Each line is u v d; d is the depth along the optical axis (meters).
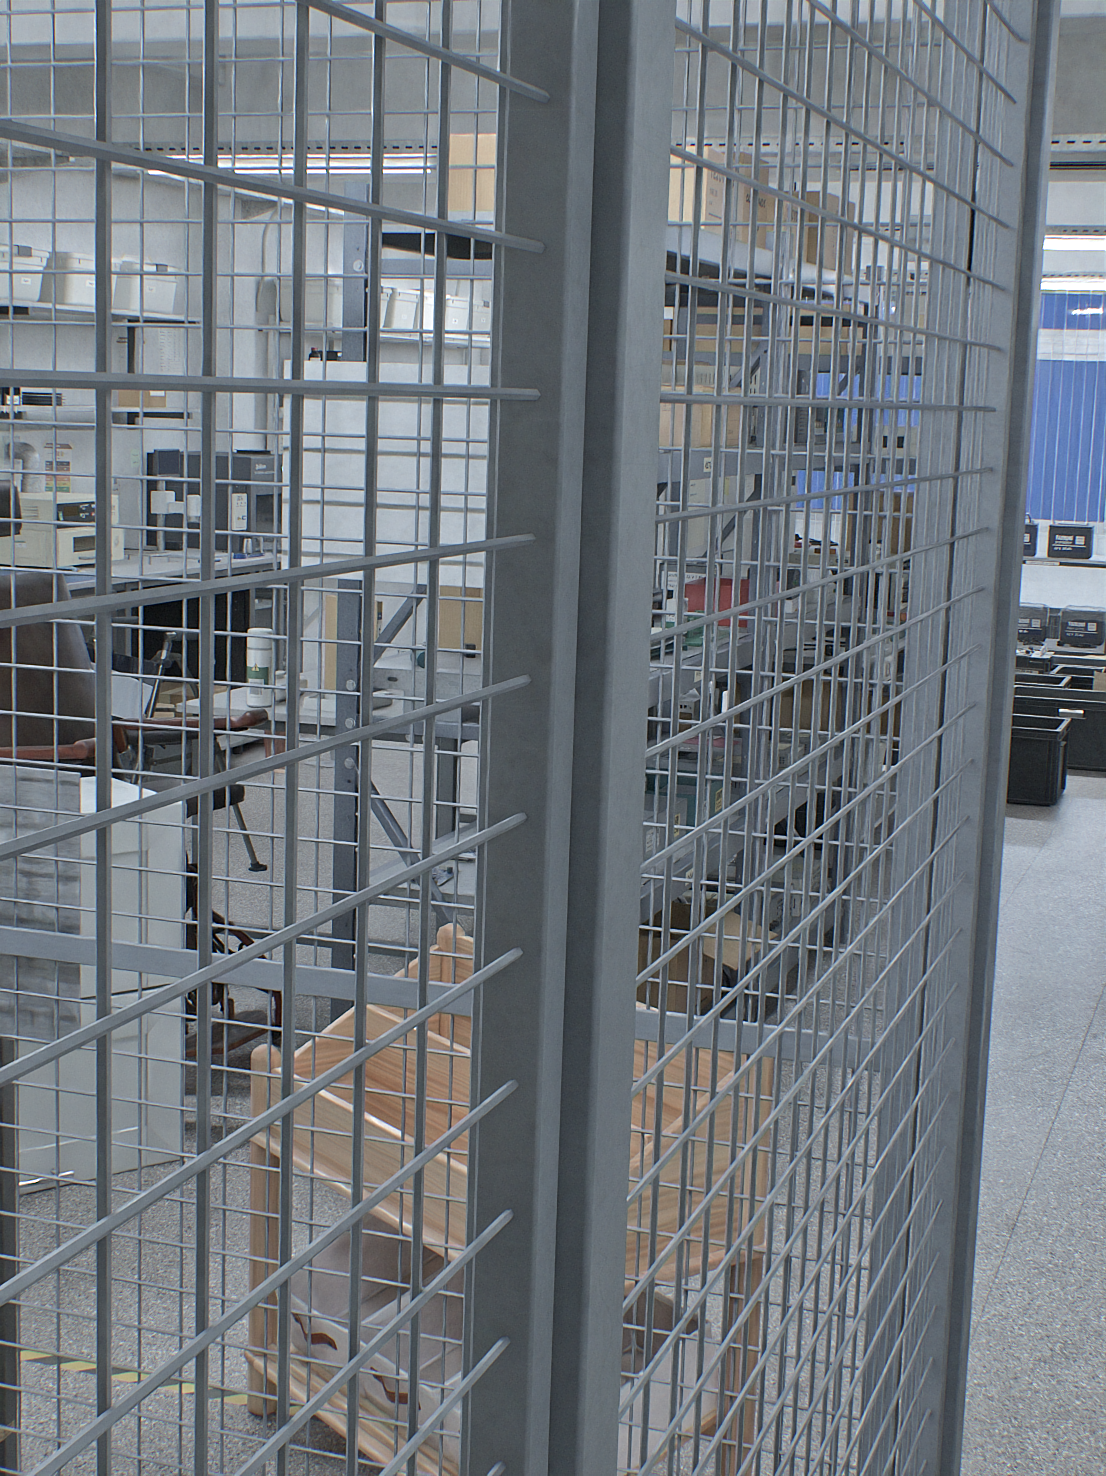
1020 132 1.772
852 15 1.189
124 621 7.314
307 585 11.095
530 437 0.752
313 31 5.695
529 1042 0.785
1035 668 10.687
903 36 1.327
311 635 11.190
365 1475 3.219
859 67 8.664
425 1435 0.729
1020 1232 4.253
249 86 9.570
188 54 2.070
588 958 0.802
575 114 0.732
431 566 0.683
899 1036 1.953
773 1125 1.244
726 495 7.253
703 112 0.925
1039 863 7.722
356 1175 0.667
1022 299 1.816
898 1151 1.689
